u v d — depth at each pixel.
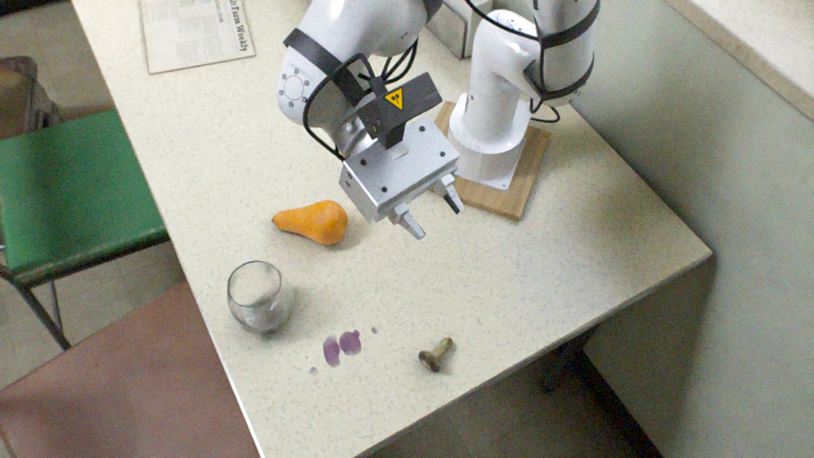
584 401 1.574
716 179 0.932
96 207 1.272
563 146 1.077
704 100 0.891
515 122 0.982
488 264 0.934
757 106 0.818
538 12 0.624
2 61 1.682
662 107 0.970
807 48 0.771
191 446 1.014
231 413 1.047
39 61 2.184
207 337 1.122
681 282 1.101
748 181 0.881
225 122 1.074
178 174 1.005
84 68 2.174
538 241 0.962
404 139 0.625
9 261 1.198
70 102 2.080
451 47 1.193
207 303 0.877
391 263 0.928
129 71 1.134
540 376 1.607
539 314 0.891
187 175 1.005
